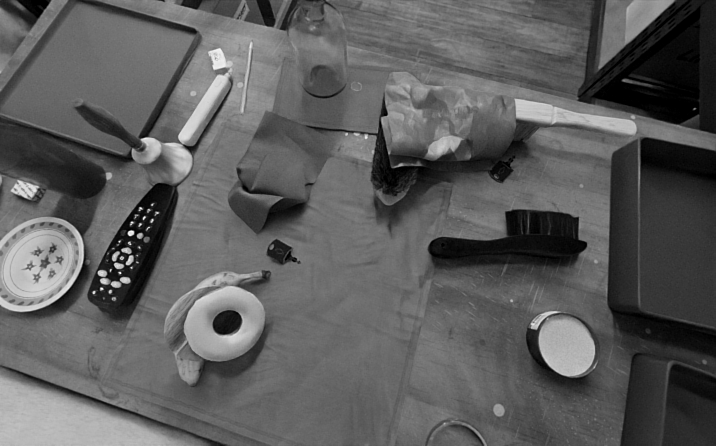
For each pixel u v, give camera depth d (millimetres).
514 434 373
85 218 447
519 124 436
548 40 1564
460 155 430
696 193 448
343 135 480
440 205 448
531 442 371
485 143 422
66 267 415
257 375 391
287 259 424
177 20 540
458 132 414
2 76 511
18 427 328
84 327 407
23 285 410
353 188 456
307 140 470
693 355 395
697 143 474
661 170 458
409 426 376
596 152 470
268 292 417
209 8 1069
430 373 391
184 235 438
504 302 413
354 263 427
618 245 413
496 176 461
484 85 502
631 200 409
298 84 500
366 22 1598
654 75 1342
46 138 481
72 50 519
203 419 378
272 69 512
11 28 953
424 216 444
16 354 399
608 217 444
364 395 384
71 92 498
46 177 464
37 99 494
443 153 416
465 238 436
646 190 450
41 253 427
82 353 399
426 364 394
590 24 1589
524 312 410
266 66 514
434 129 424
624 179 429
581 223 441
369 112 485
